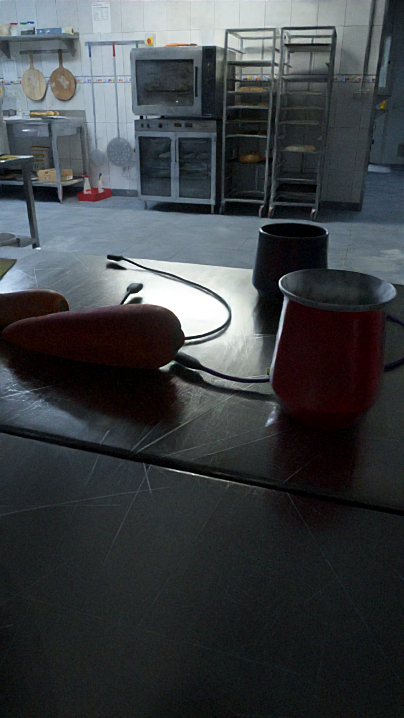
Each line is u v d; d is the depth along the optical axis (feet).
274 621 0.727
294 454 1.077
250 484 1.017
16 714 0.609
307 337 1.061
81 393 1.295
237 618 0.731
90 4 17.353
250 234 14.415
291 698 0.630
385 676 0.654
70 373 1.390
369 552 0.840
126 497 0.956
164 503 0.942
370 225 15.655
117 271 2.227
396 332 1.656
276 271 1.805
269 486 1.005
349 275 1.200
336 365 1.056
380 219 16.492
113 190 20.073
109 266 2.294
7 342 1.565
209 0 16.261
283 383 1.137
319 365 1.065
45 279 2.122
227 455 1.072
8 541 0.856
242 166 18.230
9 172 19.931
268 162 15.838
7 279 2.120
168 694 0.634
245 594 0.767
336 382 1.069
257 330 1.661
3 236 11.043
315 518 0.910
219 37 16.648
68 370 1.405
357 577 0.796
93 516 0.911
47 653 0.680
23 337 1.426
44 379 1.359
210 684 0.645
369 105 16.228
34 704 0.620
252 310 1.820
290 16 15.802
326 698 0.630
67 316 1.391
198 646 0.692
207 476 1.014
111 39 17.656
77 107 19.058
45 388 1.316
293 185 17.628
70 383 1.341
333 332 1.033
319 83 16.378
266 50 16.413
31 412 1.214
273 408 1.239
